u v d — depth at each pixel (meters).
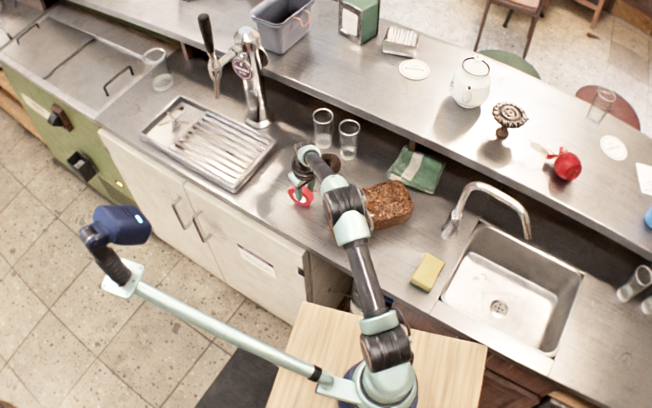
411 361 0.794
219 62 1.207
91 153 1.967
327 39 1.510
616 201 1.108
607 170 1.170
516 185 1.167
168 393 1.858
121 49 1.871
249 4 1.654
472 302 1.314
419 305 1.156
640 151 1.210
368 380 0.783
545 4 3.522
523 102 1.325
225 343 1.997
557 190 1.134
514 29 3.325
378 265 1.226
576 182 1.148
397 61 1.437
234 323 2.052
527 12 2.741
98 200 2.466
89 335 2.007
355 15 1.410
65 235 2.334
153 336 2.013
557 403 1.135
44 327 2.020
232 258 1.701
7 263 2.227
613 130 1.259
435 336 1.074
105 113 1.595
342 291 2.004
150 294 0.731
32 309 2.074
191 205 1.542
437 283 1.189
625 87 2.960
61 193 2.501
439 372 1.021
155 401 1.835
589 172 1.167
